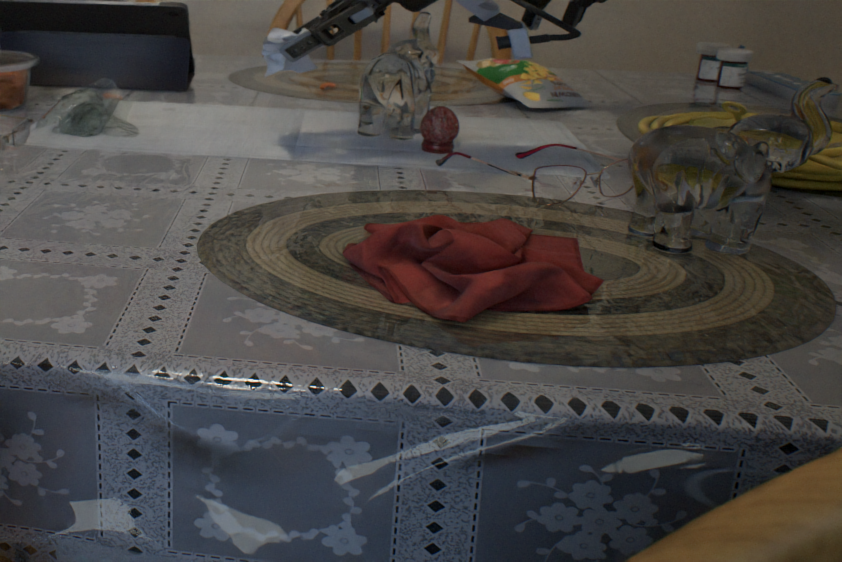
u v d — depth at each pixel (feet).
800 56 6.180
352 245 2.199
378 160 2.999
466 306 1.801
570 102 3.808
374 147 3.158
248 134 3.332
